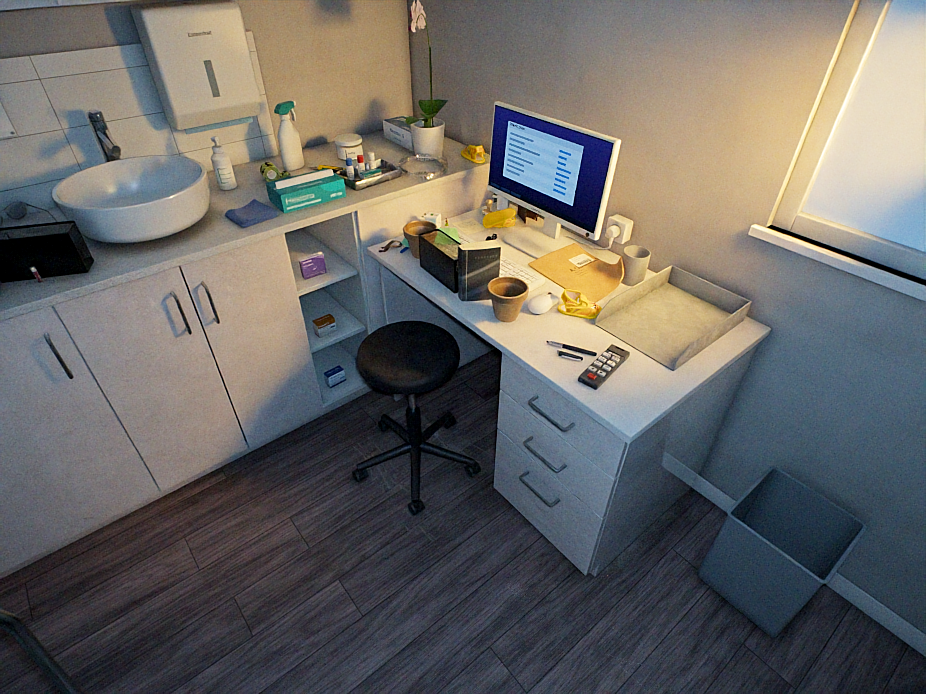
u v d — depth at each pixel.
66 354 1.423
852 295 1.298
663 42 1.407
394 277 1.950
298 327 1.859
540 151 1.668
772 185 1.339
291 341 1.870
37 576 1.699
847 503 1.524
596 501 1.405
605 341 1.442
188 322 1.595
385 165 1.971
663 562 1.738
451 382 2.403
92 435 1.579
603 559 1.636
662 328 1.481
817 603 1.636
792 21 1.172
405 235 1.726
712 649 1.533
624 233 1.704
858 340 1.328
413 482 1.877
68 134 1.651
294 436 2.154
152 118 1.769
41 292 1.333
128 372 1.554
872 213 1.241
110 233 1.437
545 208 1.734
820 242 1.330
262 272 1.668
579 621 1.593
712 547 1.596
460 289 1.572
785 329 1.461
